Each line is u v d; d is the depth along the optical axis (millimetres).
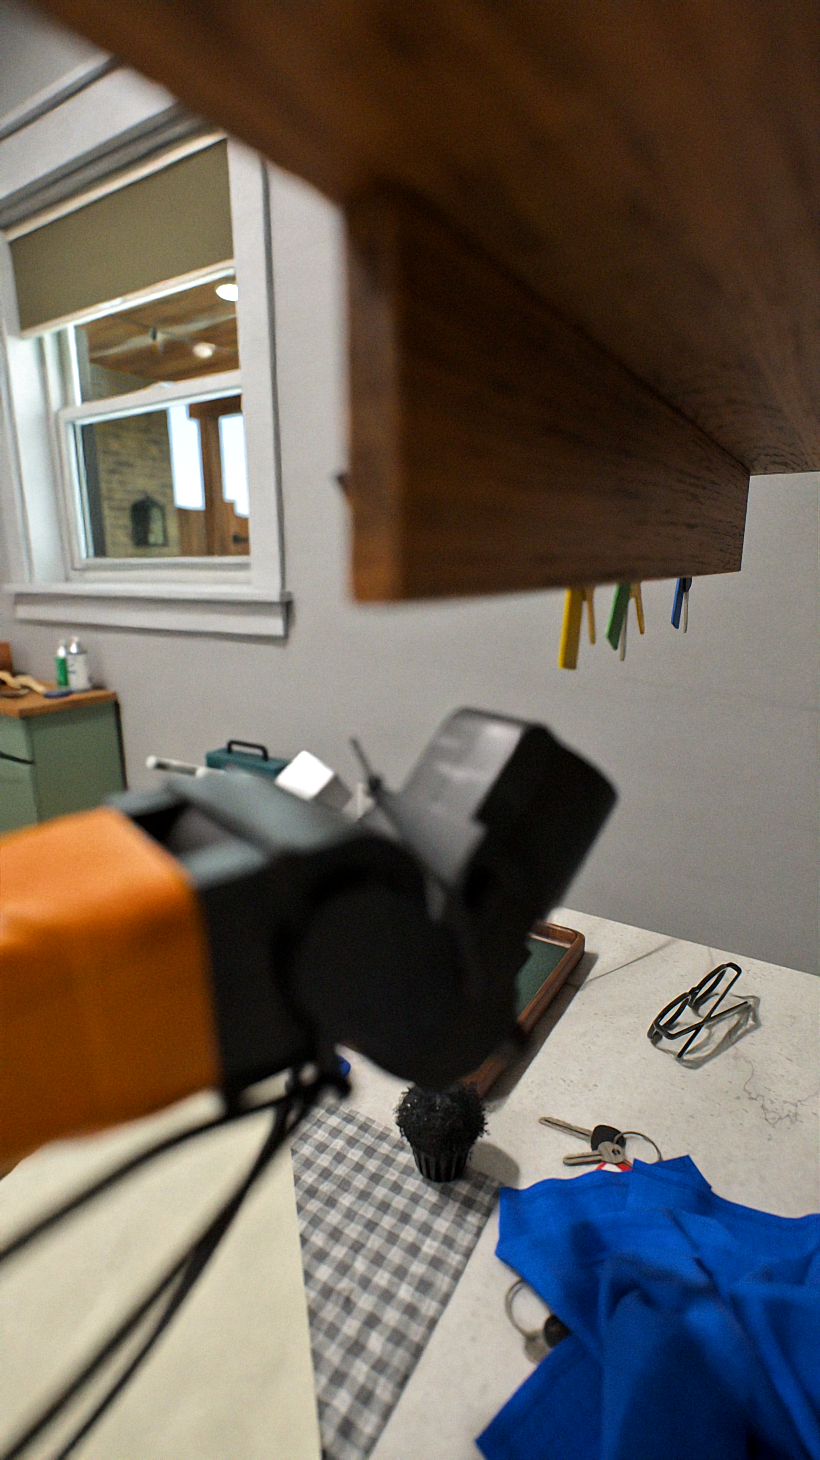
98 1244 409
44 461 2176
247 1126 496
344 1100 161
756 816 1165
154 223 1677
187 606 1807
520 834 225
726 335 228
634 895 1313
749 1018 613
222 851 154
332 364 1440
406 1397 334
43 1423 121
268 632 1668
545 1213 424
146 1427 321
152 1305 134
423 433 150
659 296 194
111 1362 129
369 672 1549
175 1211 430
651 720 1229
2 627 2370
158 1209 431
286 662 1680
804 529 1045
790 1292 311
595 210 146
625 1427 284
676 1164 461
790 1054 567
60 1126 135
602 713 1276
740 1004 597
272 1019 158
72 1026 132
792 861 1148
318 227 1393
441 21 94
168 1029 141
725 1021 609
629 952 718
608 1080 541
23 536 2169
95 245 1809
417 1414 327
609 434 255
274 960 159
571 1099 522
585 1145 480
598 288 188
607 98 110
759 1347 305
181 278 1663
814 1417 284
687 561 400
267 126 117
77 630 2130
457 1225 422
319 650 1615
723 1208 430
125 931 133
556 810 229
